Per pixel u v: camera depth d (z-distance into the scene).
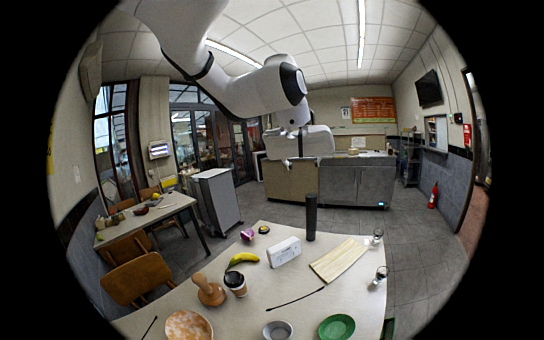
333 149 0.347
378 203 1.622
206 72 0.167
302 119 0.311
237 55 1.724
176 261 1.161
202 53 0.145
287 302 0.288
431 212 0.997
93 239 0.302
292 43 1.581
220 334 0.163
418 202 1.383
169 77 1.766
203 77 0.172
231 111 0.255
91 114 0.636
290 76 0.190
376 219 1.483
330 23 0.992
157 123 1.753
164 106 1.817
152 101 1.596
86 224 0.278
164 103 1.806
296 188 2.295
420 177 1.709
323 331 0.154
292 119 0.309
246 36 1.323
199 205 1.534
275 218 2.073
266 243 0.598
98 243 0.315
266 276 0.408
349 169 1.743
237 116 0.268
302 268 0.423
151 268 0.375
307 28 1.179
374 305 0.172
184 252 1.342
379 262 0.327
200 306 0.256
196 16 0.060
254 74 0.207
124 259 0.398
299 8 0.794
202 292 0.285
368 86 3.081
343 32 1.124
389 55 1.290
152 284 0.340
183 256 1.268
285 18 0.995
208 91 0.206
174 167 2.096
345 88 3.508
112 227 0.575
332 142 0.335
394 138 3.052
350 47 1.476
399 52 1.044
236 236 1.709
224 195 1.726
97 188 0.810
